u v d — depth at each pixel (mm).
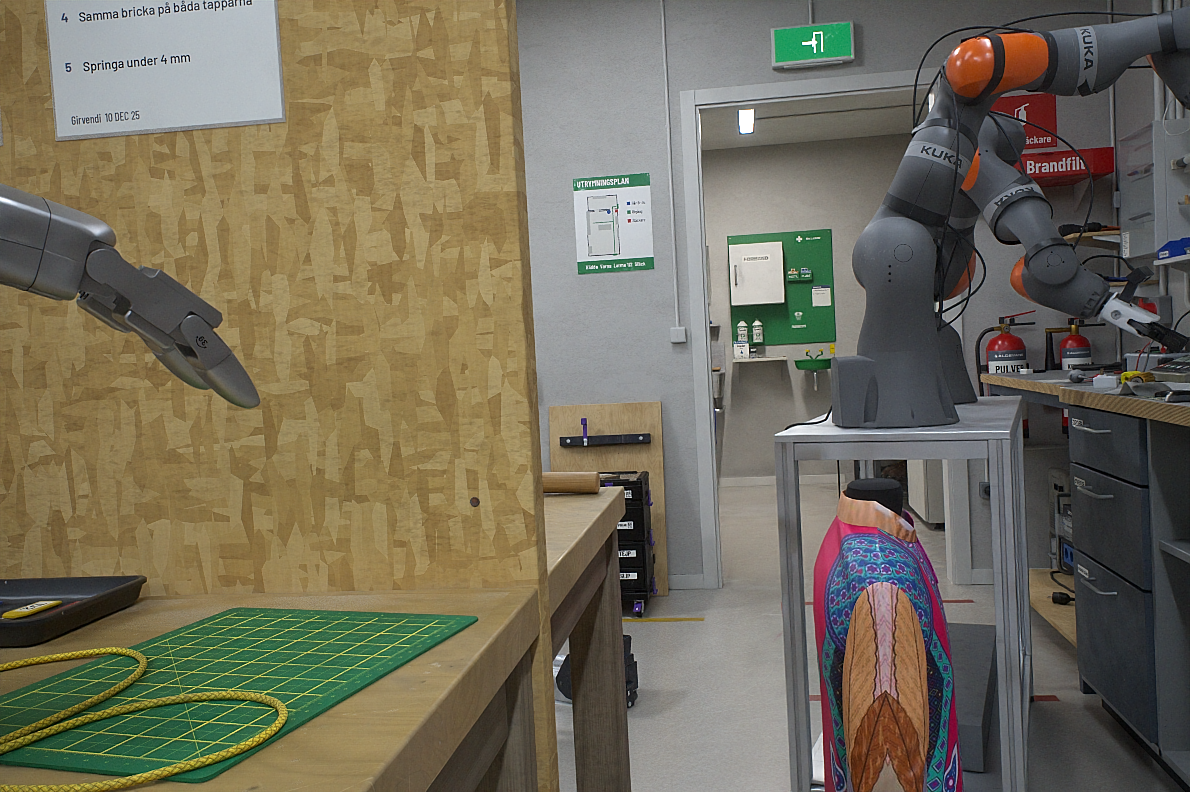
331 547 907
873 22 4428
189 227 912
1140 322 2300
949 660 1210
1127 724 2783
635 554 4192
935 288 2833
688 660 3607
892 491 1250
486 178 871
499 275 874
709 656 3640
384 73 879
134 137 915
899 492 1256
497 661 736
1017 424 2577
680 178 4578
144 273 475
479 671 689
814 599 1270
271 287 904
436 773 590
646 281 4622
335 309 896
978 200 2525
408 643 718
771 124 7013
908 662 1148
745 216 7788
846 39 4399
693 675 3441
